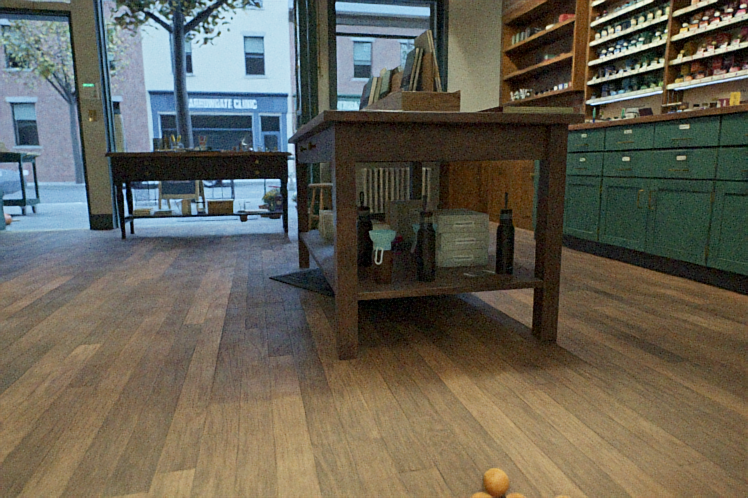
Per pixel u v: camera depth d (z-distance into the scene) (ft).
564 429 3.970
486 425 4.041
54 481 3.376
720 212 8.093
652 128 9.393
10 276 9.722
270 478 3.384
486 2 18.579
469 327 6.454
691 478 3.343
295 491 3.247
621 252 10.670
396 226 8.534
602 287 8.443
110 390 4.736
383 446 3.757
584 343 5.845
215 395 4.613
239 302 7.728
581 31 13.526
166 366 5.289
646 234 9.658
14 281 9.292
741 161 7.704
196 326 6.595
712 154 8.187
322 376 5.004
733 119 7.801
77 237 14.986
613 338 6.004
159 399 4.543
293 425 4.069
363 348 5.754
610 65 12.846
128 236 15.102
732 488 3.237
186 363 5.364
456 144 5.370
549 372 5.049
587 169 11.285
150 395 4.624
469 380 4.880
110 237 14.922
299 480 3.360
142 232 15.976
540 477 3.367
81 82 15.998
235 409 4.344
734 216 7.880
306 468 3.492
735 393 4.555
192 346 5.867
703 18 9.932
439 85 6.108
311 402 4.459
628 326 6.433
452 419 4.140
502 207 17.159
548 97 15.306
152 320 6.875
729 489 3.228
